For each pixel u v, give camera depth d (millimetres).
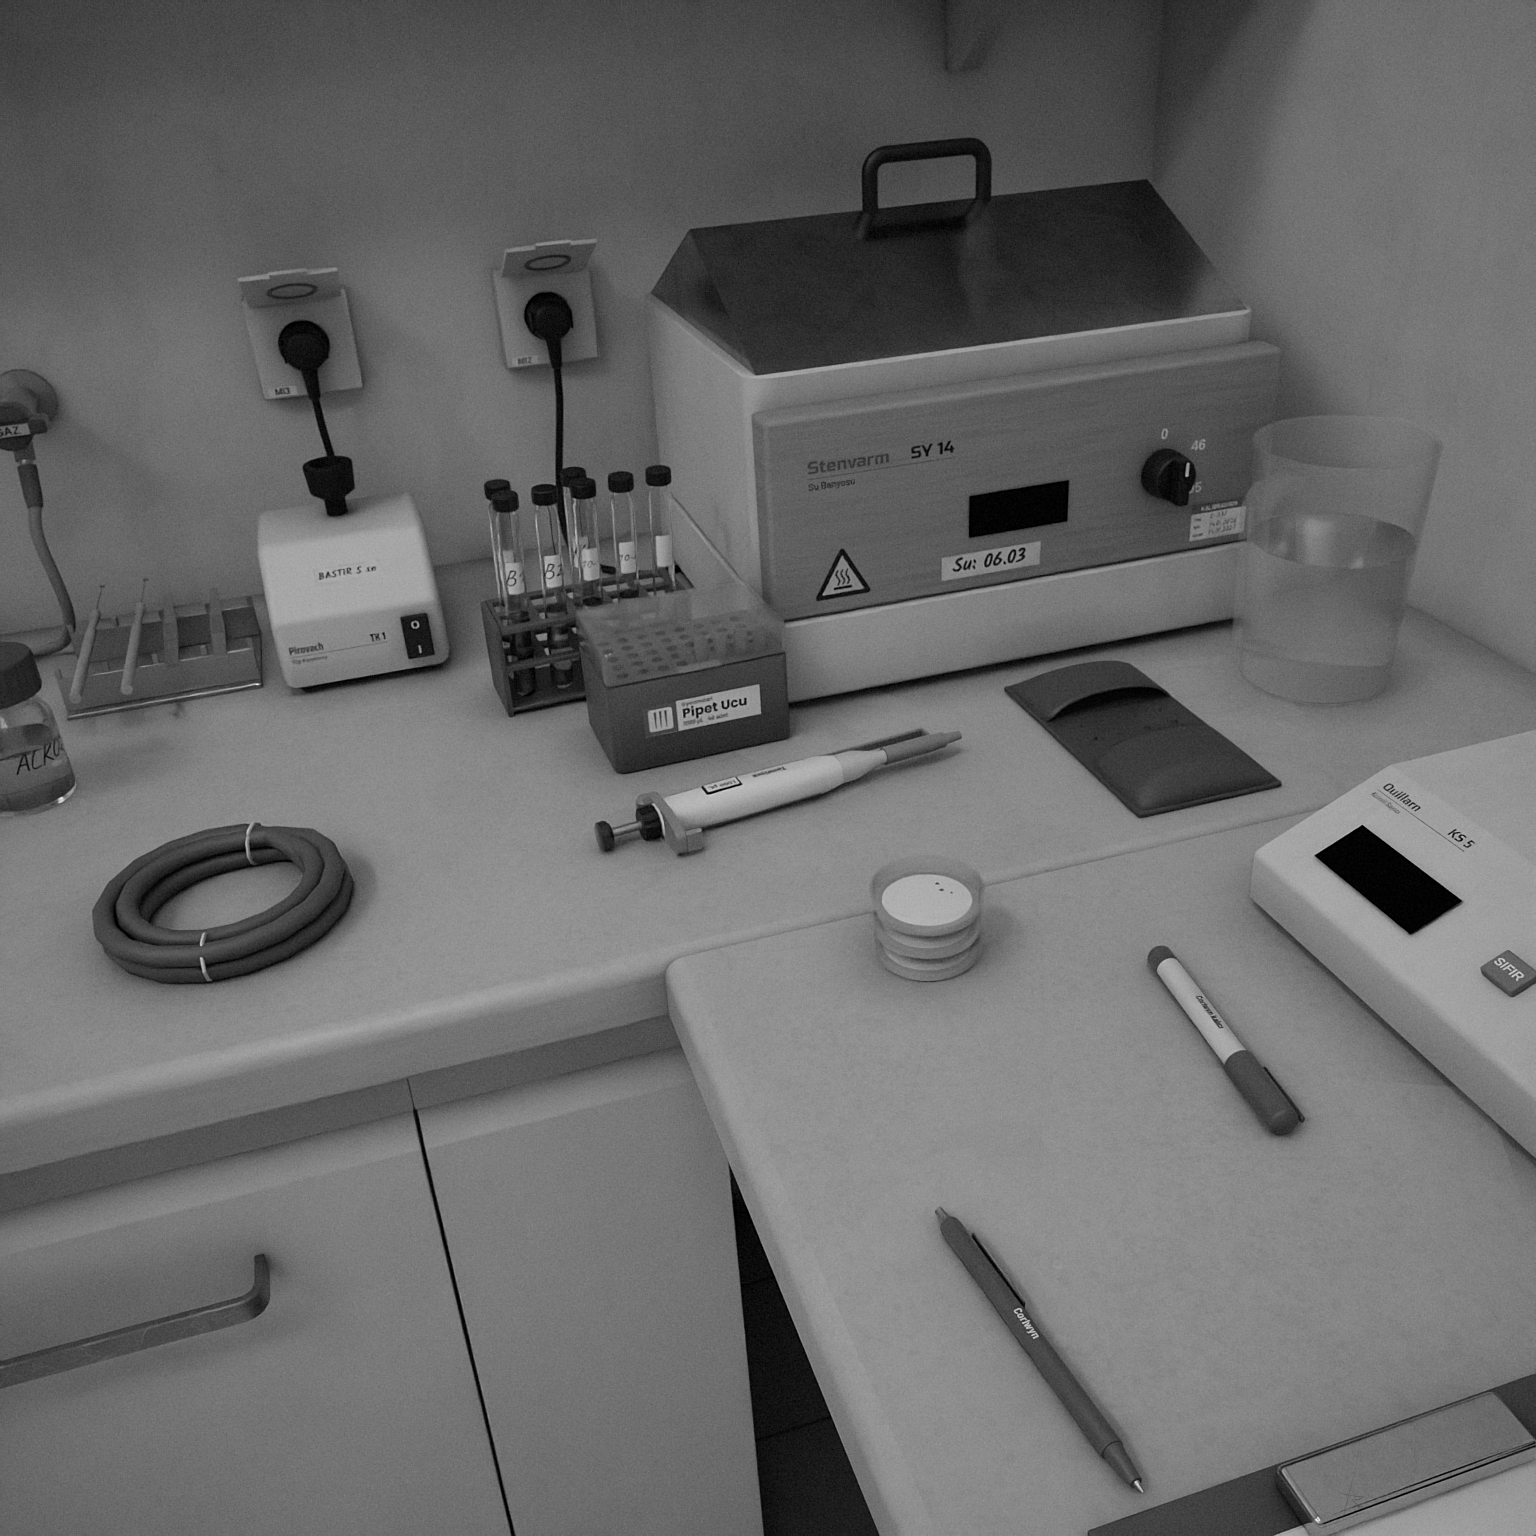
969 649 1047
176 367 1181
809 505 957
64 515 1207
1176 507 1044
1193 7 1247
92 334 1151
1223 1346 554
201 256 1149
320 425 1198
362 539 1095
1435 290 1042
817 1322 580
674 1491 1053
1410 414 1091
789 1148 658
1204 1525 490
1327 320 1160
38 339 1141
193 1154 804
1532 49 922
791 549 968
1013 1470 514
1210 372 1002
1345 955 723
